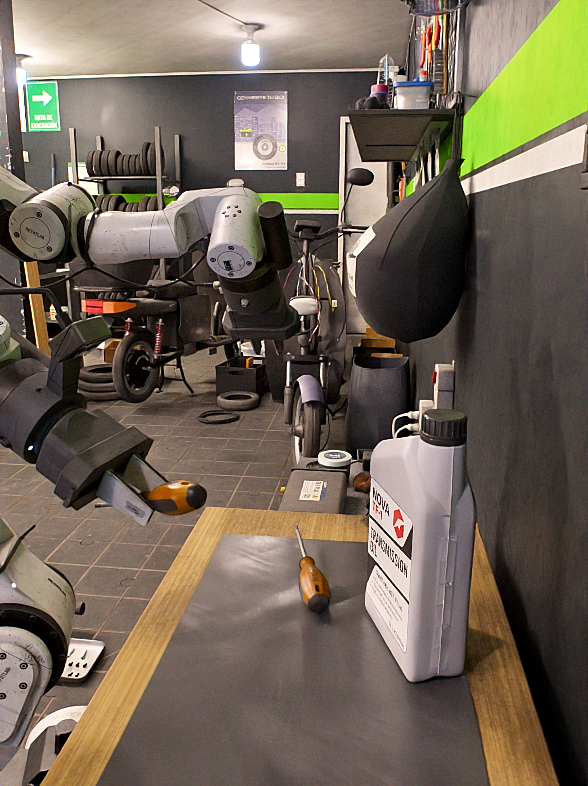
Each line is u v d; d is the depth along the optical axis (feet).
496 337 3.395
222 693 2.036
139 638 2.308
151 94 19.985
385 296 4.380
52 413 2.150
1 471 9.669
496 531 3.207
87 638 5.825
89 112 20.328
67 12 13.882
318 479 5.610
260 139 19.913
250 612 2.464
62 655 2.720
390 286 4.329
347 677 2.113
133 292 19.661
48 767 3.560
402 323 4.473
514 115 3.092
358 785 1.699
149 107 20.088
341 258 20.518
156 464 10.004
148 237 2.937
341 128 19.570
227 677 2.109
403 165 13.860
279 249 2.994
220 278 3.107
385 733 1.878
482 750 1.814
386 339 16.809
